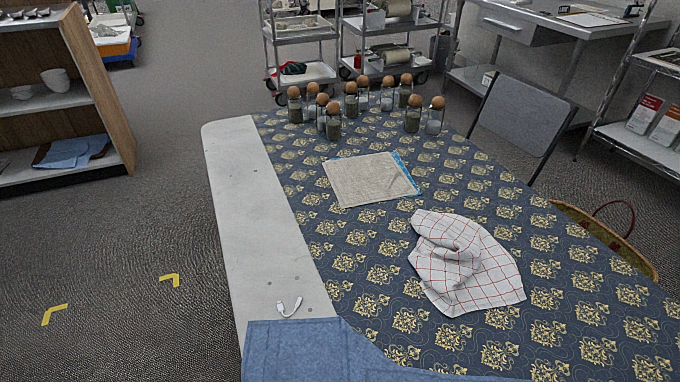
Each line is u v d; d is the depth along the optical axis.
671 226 1.839
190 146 2.471
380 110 1.255
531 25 2.095
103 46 3.458
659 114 2.117
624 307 0.644
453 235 0.747
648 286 0.679
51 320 1.447
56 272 1.635
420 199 0.881
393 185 0.919
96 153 2.157
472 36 3.383
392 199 0.881
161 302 1.509
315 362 0.570
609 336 0.602
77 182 2.144
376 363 0.564
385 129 1.151
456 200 0.877
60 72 1.967
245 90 3.198
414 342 0.596
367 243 0.769
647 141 2.010
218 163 1.010
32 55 1.990
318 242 0.772
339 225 0.812
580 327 0.615
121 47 3.521
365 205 0.865
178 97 3.092
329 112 1.041
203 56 3.909
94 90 1.850
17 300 1.521
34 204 2.006
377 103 1.299
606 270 0.709
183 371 1.287
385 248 0.757
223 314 1.463
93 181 2.168
